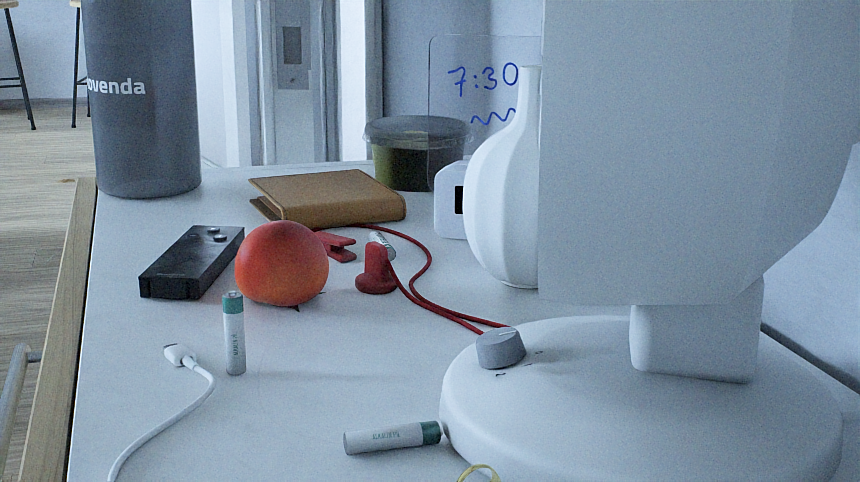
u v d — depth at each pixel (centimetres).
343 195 81.0
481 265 67.7
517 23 98.4
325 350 56.7
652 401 43.4
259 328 59.7
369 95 157.8
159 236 77.0
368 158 161.8
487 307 63.2
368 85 158.0
